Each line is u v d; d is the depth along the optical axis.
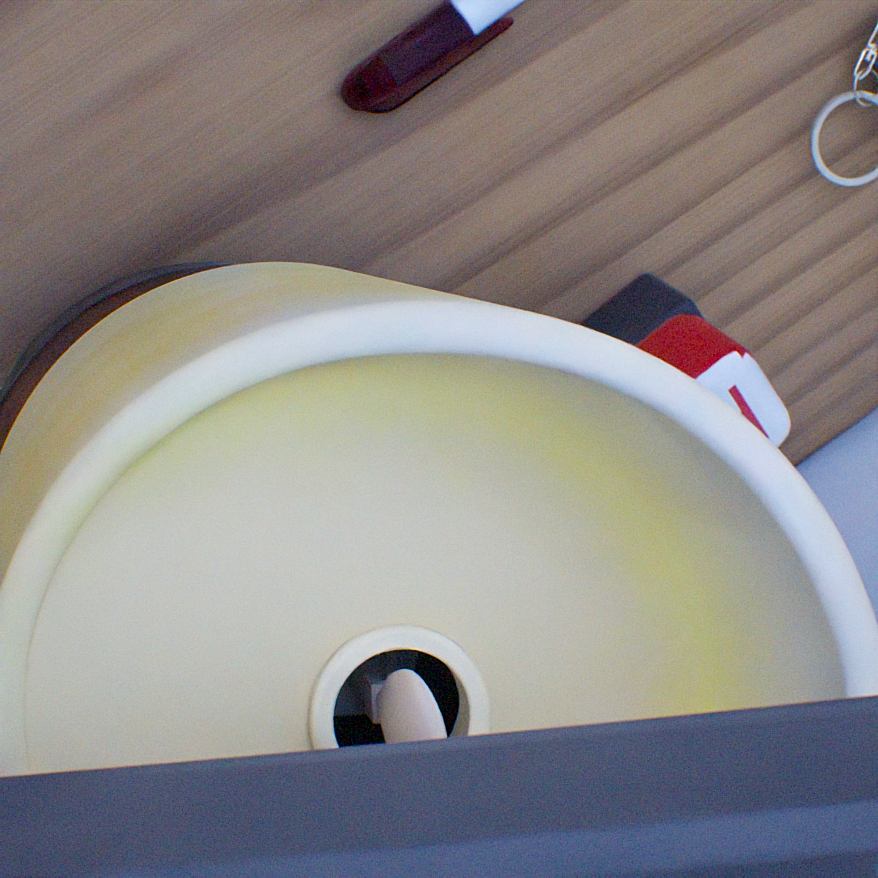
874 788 0.158
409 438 0.230
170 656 0.229
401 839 0.158
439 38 0.618
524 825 0.158
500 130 0.643
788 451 0.698
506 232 0.652
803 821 0.156
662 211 0.664
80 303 0.612
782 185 0.673
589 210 0.657
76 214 0.614
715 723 0.175
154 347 0.248
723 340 0.612
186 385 0.218
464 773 0.169
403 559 0.232
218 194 0.624
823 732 0.170
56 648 0.227
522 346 0.211
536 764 0.170
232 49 0.614
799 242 0.679
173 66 0.611
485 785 0.166
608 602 0.235
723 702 0.232
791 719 0.174
